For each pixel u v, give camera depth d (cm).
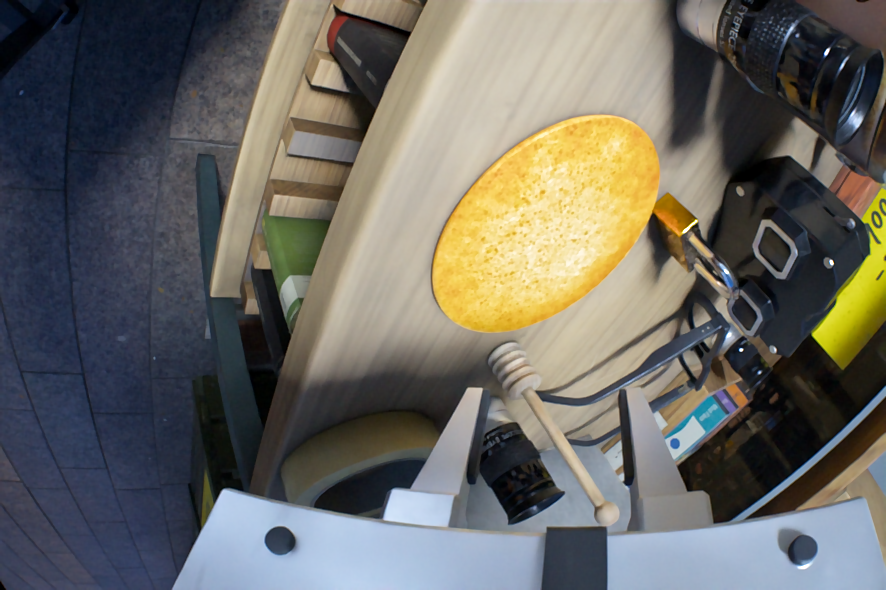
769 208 22.4
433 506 9.7
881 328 302.9
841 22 10.9
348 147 49.1
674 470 9.7
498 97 14.5
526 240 19.7
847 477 32.3
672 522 8.3
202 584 6.6
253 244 55.1
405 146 14.4
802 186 21.9
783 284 24.0
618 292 28.0
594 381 37.5
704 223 27.5
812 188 21.7
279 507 8.3
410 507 9.7
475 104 14.3
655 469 9.8
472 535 7.5
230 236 54.7
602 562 6.5
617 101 16.8
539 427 39.3
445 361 24.3
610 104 16.8
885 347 297.7
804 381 366.6
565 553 6.8
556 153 16.9
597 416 46.0
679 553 6.4
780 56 11.2
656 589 5.9
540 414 23.5
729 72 18.4
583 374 35.0
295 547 7.5
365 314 19.0
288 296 44.5
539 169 17.1
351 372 21.3
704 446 418.8
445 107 14.0
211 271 63.1
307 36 42.4
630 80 16.3
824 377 253.0
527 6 12.5
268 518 8.0
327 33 42.2
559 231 20.3
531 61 14.0
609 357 35.2
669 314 35.4
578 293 24.9
